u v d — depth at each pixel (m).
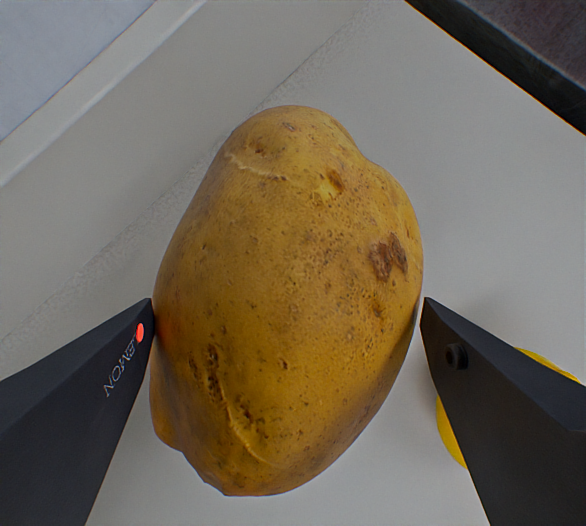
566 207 0.250
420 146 0.270
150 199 0.284
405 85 0.279
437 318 0.114
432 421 0.239
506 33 0.277
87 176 0.233
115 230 0.283
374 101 0.280
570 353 0.235
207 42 0.224
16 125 0.208
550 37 0.271
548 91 0.284
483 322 0.245
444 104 0.273
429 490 0.232
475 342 0.100
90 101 0.204
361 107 0.281
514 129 0.263
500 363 0.091
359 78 0.285
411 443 0.238
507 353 0.095
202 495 0.249
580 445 0.070
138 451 0.259
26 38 0.185
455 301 0.249
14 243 0.233
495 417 0.091
